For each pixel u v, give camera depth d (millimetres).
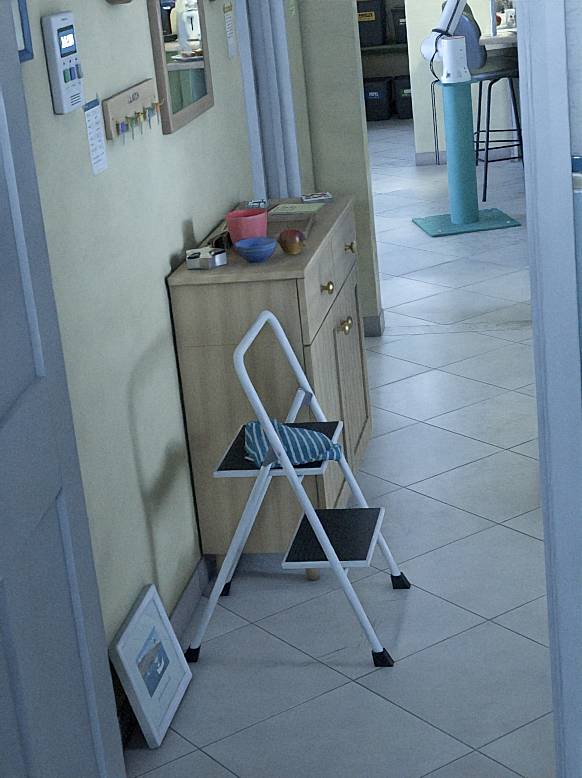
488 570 3855
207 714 3303
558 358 2272
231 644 3606
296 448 3435
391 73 11847
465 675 3355
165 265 3694
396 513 4267
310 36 5676
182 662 3435
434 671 3386
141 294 3483
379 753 3085
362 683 3366
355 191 5831
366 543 3502
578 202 2210
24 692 2119
